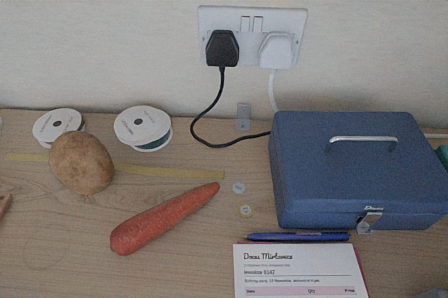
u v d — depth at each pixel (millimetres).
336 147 364
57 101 522
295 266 331
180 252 355
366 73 434
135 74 464
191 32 400
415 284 332
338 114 403
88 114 514
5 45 436
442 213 334
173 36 407
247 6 367
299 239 358
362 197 318
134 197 405
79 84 487
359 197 318
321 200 316
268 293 313
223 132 486
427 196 319
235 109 510
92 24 400
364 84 450
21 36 422
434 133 485
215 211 391
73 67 460
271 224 379
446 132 486
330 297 310
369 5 357
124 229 331
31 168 437
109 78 473
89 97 510
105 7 380
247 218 385
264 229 375
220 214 388
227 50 383
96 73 467
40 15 395
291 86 463
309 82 454
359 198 317
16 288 329
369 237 368
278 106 498
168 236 369
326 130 383
